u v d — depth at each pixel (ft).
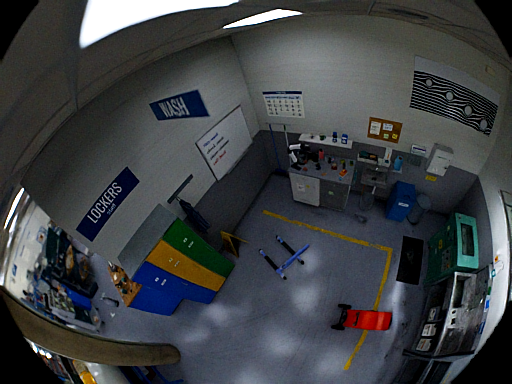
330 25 4.620
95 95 3.052
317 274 8.011
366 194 9.657
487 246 1.959
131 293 5.680
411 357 2.211
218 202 9.332
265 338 6.200
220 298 8.264
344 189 8.463
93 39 0.583
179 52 5.183
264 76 8.090
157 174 5.959
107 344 2.692
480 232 2.819
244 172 10.797
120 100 4.038
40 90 0.452
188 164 7.146
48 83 0.510
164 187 6.337
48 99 0.725
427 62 3.224
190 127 6.777
